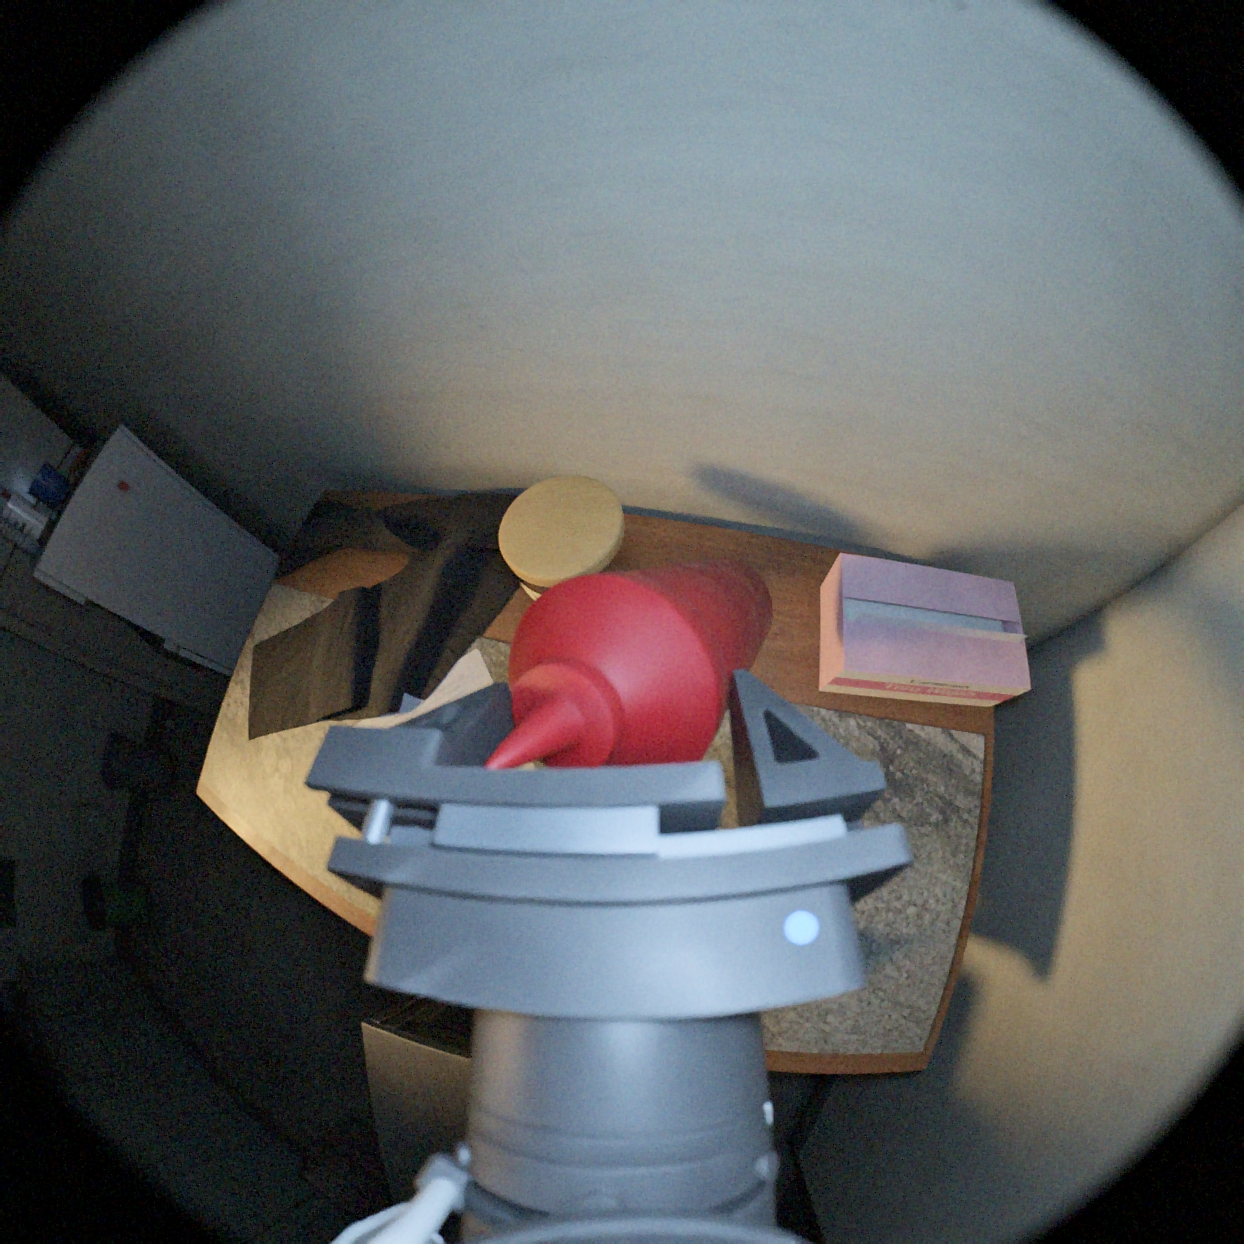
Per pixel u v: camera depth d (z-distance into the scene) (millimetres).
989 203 119
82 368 338
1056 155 68
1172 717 226
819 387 300
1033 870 390
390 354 358
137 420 514
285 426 498
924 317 210
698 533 476
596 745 115
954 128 90
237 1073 638
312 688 447
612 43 98
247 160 135
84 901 662
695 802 69
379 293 286
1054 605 420
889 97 91
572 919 56
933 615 352
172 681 1032
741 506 471
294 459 585
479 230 229
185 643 690
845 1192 279
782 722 108
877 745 357
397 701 421
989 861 501
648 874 58
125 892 845
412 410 437
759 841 68
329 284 273
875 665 323
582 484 370
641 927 55
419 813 78
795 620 421
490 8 73
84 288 182
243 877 1018
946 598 336
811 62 88
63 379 356
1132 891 206
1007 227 126
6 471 320
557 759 122
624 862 60
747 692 117
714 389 335
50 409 467
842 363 272
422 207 209
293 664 471
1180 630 231
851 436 333
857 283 209
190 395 436
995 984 350
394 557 521
